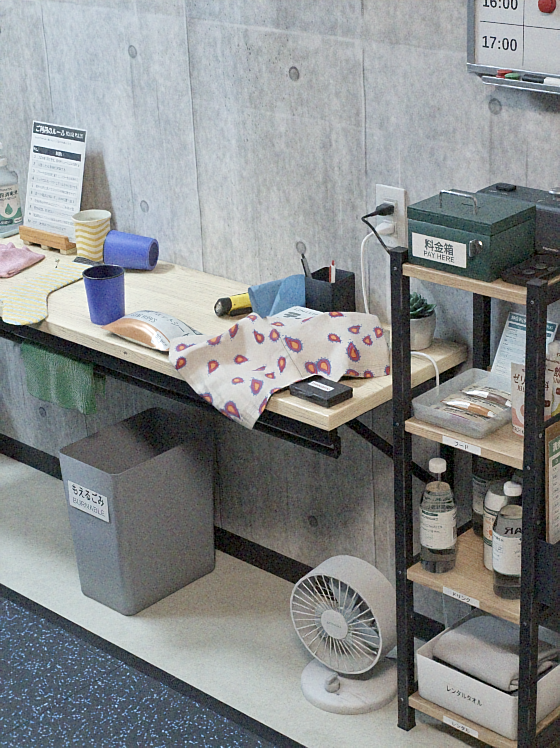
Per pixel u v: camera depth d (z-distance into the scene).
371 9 2.734
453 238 2.434
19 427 4.012
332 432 2.639
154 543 3.300
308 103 2.915
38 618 3.327
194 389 2.765
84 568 3.364
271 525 3.411
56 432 3.897
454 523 2.699
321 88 2.880
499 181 2.660
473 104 2.645
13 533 3.690
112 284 2.977
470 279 2.432
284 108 2.964
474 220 2.394
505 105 2.599
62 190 3.442
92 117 3.383
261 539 3.452
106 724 2.959
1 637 3.264
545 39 2.488
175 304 3.107
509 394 2.666
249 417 2.679
